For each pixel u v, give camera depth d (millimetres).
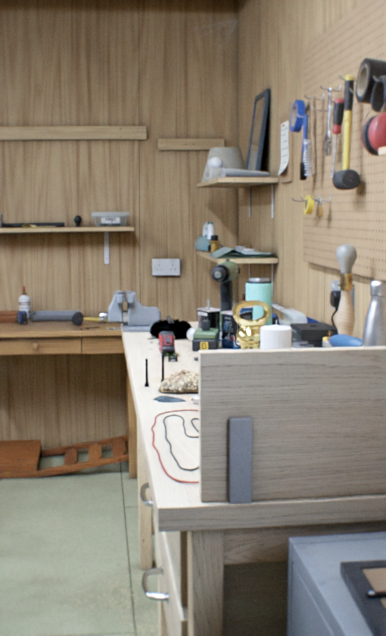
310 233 3030
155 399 1858
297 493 1215
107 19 4579
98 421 4802
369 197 2352
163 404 1820
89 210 4676
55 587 2999
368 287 2465
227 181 3647
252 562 1250
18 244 4649
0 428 4740
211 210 4754
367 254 2381
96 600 2899
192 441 1525
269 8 3796
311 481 1215
